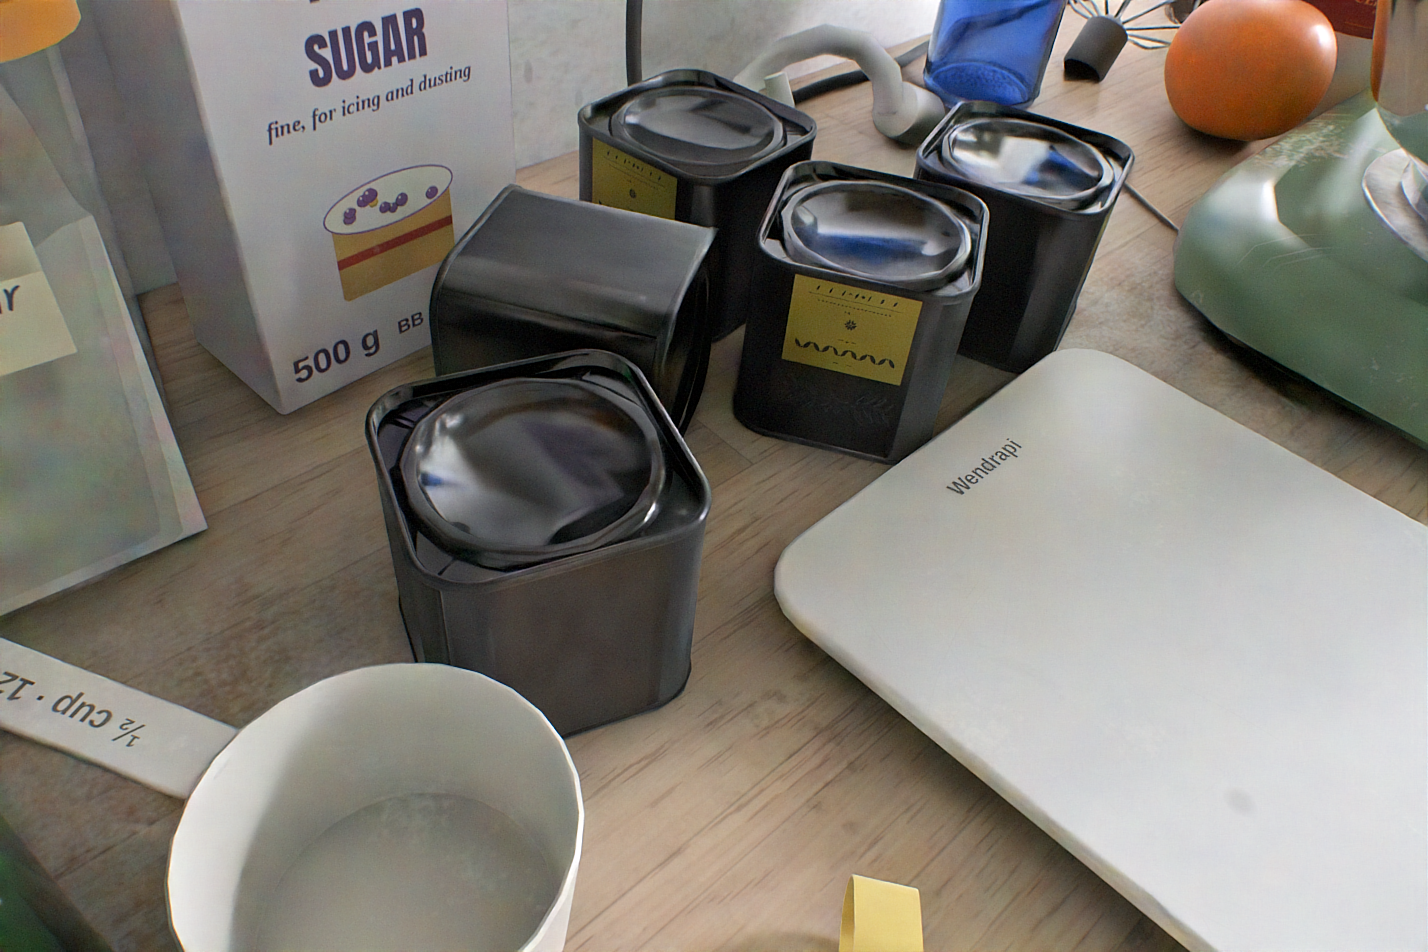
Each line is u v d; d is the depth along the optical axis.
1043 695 0.256
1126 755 0.246
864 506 0.297
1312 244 0.375
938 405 0.327
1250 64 0.486
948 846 0.245
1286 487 0.319
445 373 0.294
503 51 0.317
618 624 0.232
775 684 0.273
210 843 0.195
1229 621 0.278
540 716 0.207
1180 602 0.281
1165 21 0.650
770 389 0.328
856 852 0.241
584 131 0.346
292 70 0.269
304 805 0.223
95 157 0.334
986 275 0.358
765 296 0.308
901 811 0.250
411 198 0.320
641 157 0.334
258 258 0.291
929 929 0.230
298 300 0.308
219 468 0.310
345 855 0.228
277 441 0.320
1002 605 0.275
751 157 0.342
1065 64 0.581
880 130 0.487
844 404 0.324
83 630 0.265
